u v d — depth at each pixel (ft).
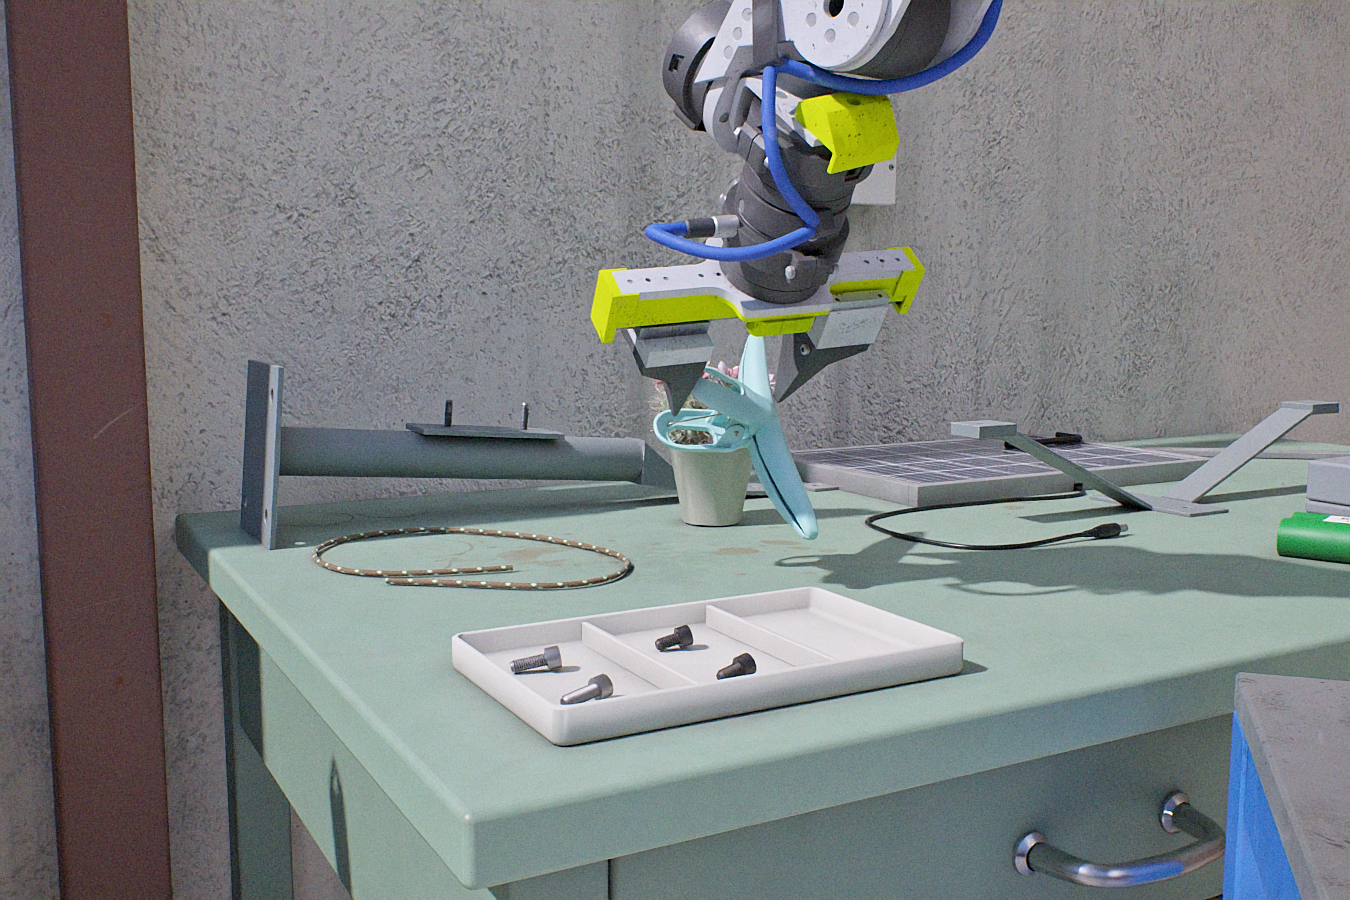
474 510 3.272
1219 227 4.971
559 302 3.670
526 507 3.318
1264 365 5.190
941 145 4.272
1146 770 2.041
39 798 3.150
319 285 3.339
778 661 1.915
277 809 3.210
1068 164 4.555
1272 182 5.090
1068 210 4.580
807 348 2.384
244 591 2.438
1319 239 5.269
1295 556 2.703
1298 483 3.750
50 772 3.156
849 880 1.768
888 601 2.325
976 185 4.363
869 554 2.736
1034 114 4.453
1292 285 5.219
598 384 3.759
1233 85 4.920
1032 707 1.773
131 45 3.063
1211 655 1.985
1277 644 2.047
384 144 3.380
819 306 2.226
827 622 2.139
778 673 1.720
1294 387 5.297
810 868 1.733
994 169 4.394
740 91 2.066
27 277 2.741
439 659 1.957
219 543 2.844
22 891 3.155
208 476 3.258
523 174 3.575
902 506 3.342
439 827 1.457
